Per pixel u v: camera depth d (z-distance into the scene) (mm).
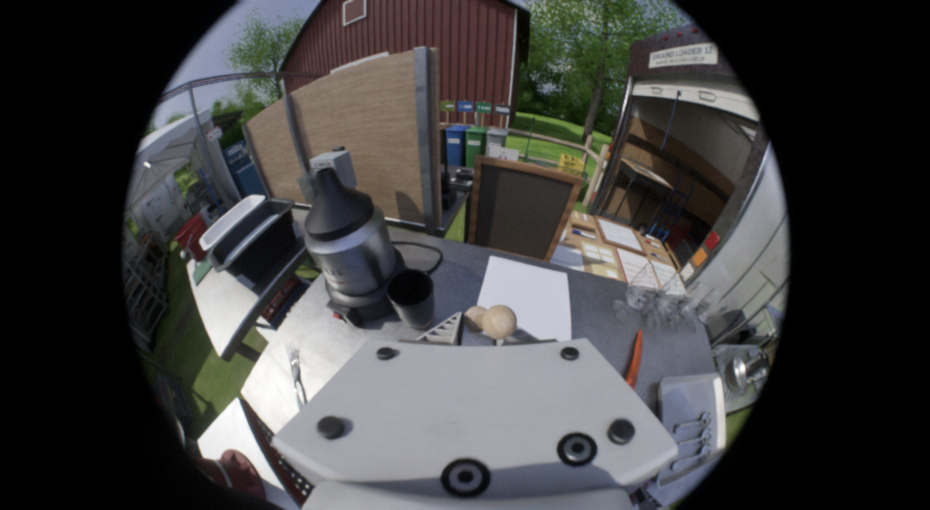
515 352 57
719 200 1115
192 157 1983
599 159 2032
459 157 2782
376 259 303
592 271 672
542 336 327
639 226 2029
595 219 924
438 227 648
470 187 801
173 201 2060
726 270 414
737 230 288
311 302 380
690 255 1346
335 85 371
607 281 437
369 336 338
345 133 484
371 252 287
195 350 691
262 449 174
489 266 451
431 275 451
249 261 361
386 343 65
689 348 253
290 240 506
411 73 331
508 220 602
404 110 404
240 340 295
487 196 568
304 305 372
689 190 1381
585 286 428
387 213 671
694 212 1492
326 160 405
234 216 522
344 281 289
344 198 249
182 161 1782
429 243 529
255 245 373
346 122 456
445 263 479
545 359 51
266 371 245
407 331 352
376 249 295
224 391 608
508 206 568
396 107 401
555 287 407
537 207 538
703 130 808
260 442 189
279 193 808
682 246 1510
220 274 403
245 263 348
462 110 2700
